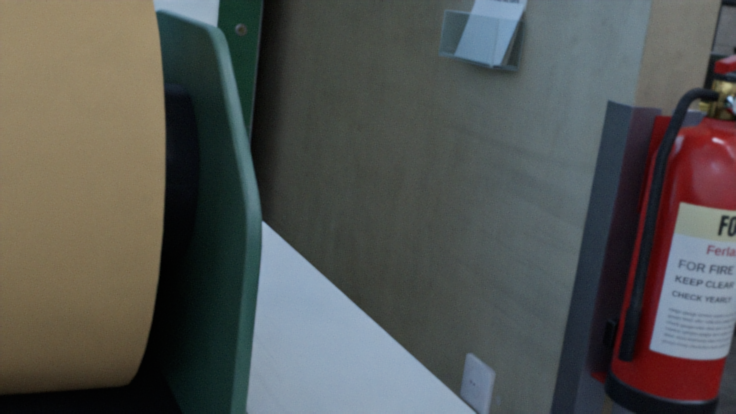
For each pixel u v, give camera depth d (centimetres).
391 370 51.5
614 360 127.2
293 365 50.6
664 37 124.4
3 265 28.1
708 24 126.9
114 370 32.8
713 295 117.4
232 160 31.0
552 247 141.5
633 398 123.1
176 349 38.0
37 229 28.1
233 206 30.9
